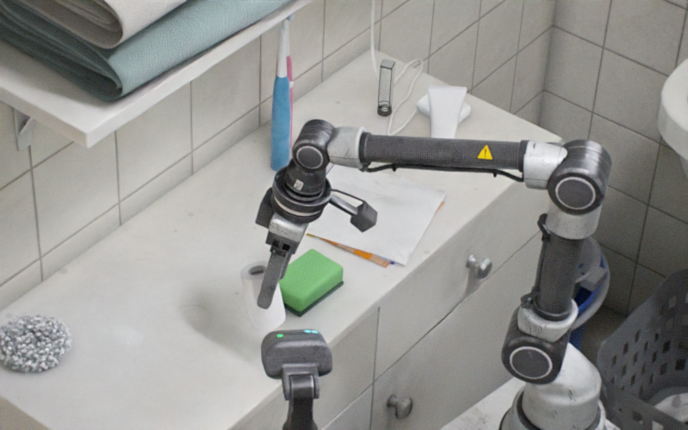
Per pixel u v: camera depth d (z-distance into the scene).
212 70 2.416
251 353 2.213
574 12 3.238
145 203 2.423
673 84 2.722
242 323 2.254
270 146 2.544
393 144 1.931
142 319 2.253
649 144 3.283
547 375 2.046
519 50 3.214
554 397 2.059
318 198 2.011
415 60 2.721
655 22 3.130
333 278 2.287
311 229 2.397
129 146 2.332
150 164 2.391
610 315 3.556
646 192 3.348
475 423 2.366
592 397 2.068
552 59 3.330
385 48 2.793
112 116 1.858
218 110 2.472
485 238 2.517
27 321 2.221
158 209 2.425
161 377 2.174
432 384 2.593
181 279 2.315
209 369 2.188
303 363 1.649
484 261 2.482
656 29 3.137
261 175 2.492
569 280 1.976
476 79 3.118
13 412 2.140
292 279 2.273
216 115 2.473
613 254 3.486
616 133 3.321
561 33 3.283
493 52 3.127
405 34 2.828
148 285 2.303
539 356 2.027
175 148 2.425
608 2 3.175
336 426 2.376
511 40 3.167
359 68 2.705
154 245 2.366
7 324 2.236
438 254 2.396
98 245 2.361
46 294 2.283
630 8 3.150
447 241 2.402
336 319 2.267
